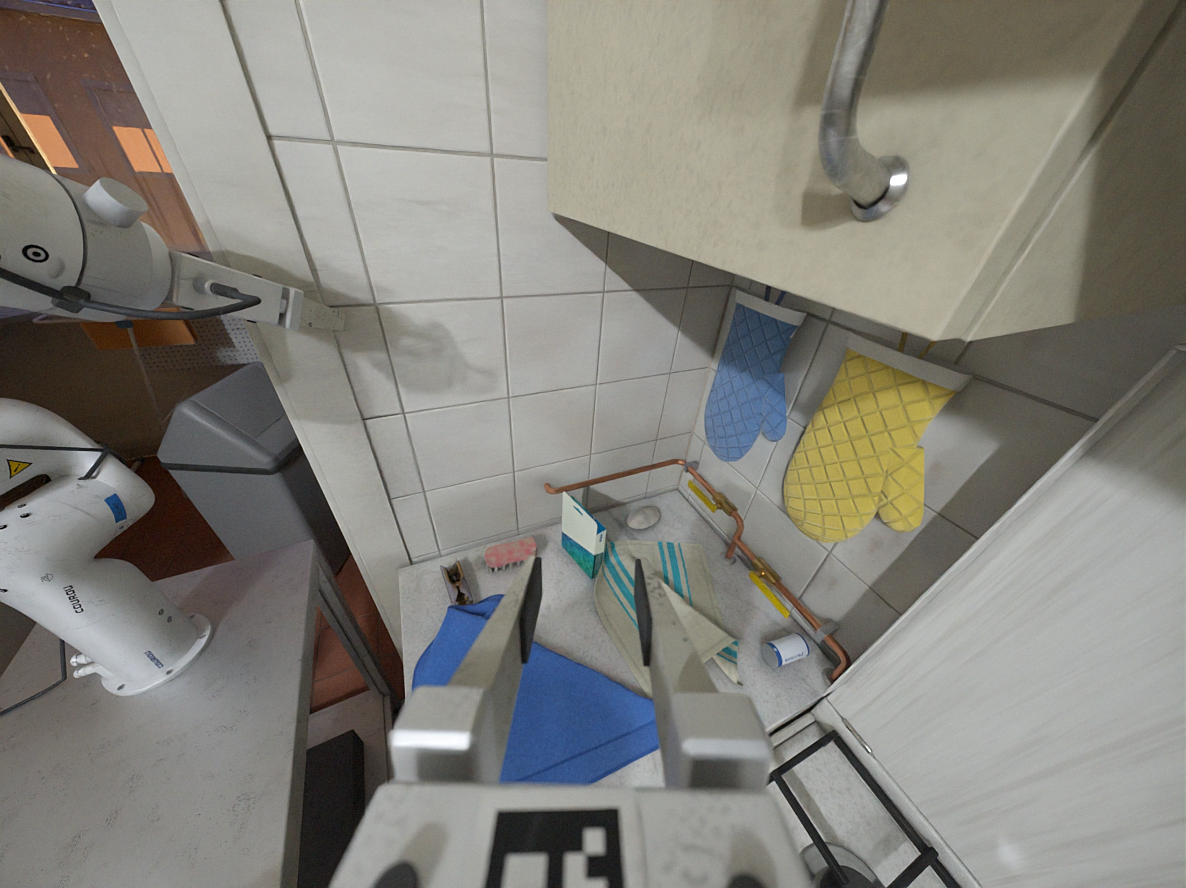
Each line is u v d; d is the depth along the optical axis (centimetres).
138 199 21.7
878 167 13.5
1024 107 11.2
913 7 12.9
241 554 153.4
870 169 13.4
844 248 16.3
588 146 34.1
